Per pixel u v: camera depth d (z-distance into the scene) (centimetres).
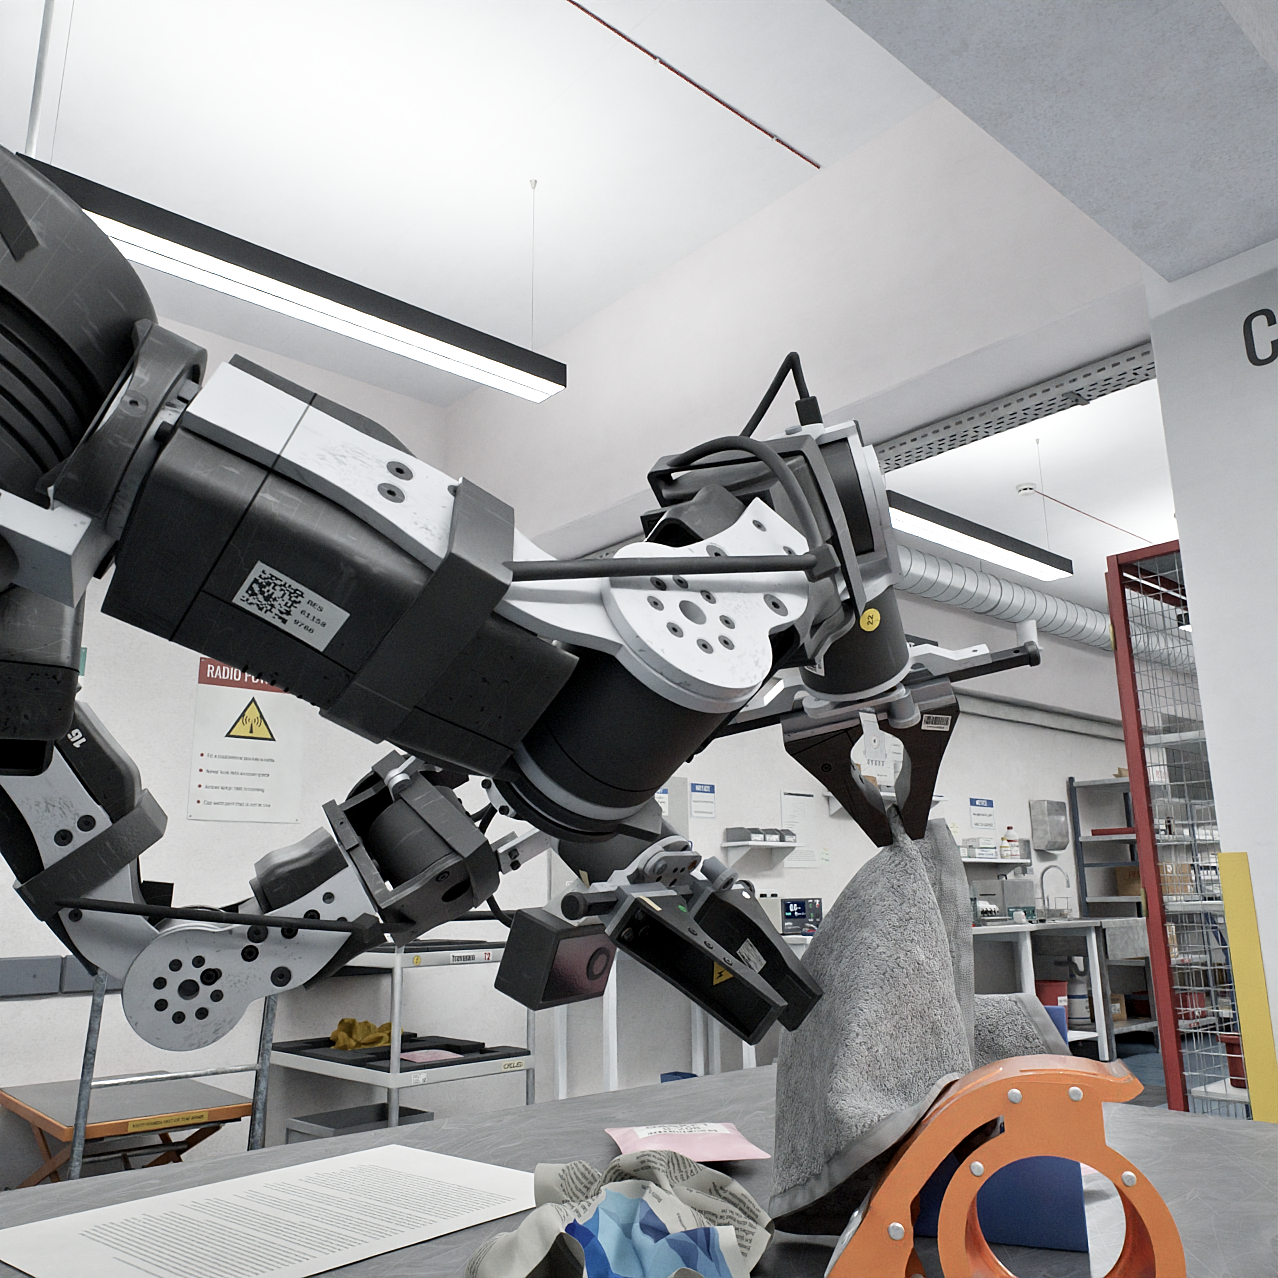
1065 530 647.4
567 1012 477.4
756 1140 82.6
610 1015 441.8
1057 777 804.4
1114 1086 44.9
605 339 392.9
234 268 249.5
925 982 55.2
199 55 275.3
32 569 28.5
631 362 379.4
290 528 27.5
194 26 266.2
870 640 52.8
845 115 300.0
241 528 27.3
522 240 354.6
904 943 55.7
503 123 301.1
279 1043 381.4
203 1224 62.7
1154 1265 43.4
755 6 262.8
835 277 312.9
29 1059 340.2
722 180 326.4
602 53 276.7
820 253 318.7
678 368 359.8
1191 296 233.6
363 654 29.6
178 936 52.9
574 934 59.4
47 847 51.7
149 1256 57.1
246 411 28.6
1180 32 168.3
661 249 360.7
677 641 31.1
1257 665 213.3
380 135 305.0
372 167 318.3
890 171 303.0
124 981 52.4
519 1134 86.0
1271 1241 57.1
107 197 231.1
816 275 318.6
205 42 271.2
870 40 273.8
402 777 59.0
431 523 29.6
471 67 280.7
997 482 570.0
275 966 54.3
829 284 314.2
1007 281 269.4
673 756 33.1
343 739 430.6
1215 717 217.8
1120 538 663.6
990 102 182.6
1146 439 518.6
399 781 58.8
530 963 58.7
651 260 366.8
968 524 445.8
